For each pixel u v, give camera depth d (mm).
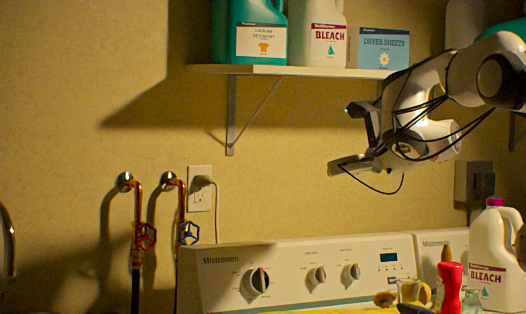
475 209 3632
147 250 2939
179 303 2824
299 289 2933
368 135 2727
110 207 2869
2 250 2708
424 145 2577
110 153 2860
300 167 3213
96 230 2850
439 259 3233
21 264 2738
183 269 2810
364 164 2680
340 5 3133
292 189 3201
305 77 3204
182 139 2981
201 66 2917
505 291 2997
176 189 2979
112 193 2870
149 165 2928
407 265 3160
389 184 3412
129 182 2854
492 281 3015
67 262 2809
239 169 3092
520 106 2191
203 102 3012
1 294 2645
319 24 3045
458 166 3554
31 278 2755
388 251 3128
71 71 2784
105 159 2853
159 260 2962
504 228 3028
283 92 3163
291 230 3207
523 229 2094
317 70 2875
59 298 2802
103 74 2835
